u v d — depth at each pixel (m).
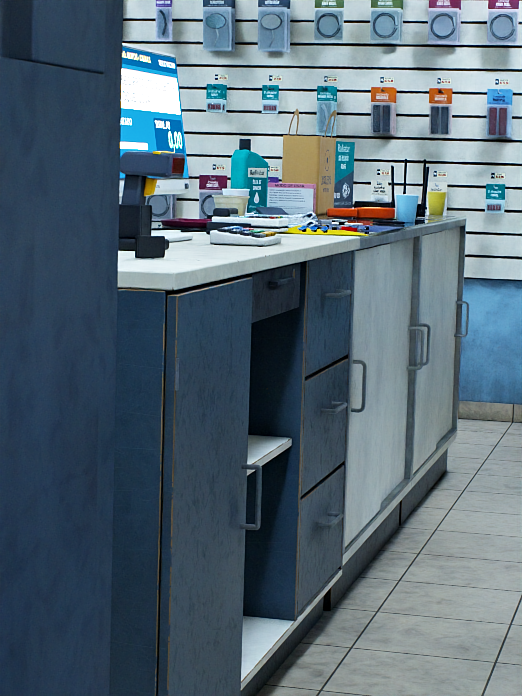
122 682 2.666
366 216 5.322
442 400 5.831
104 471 1.120
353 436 4.181
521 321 7.292
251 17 7.436
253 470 3.271
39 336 0.895
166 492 2.619
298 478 3.589
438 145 7.286
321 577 3.872
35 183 0.878
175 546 2.646
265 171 4.846
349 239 3.898
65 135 0.916
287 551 3.612
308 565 3.725
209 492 2.823
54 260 0.911
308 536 3.707
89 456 0.983
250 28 7.442
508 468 6.209
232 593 3.010
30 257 0.877
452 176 7.285
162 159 3.080
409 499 5.303
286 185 4.941
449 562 4.707
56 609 0.944
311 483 3.707
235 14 7.452
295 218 4.365
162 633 2.644
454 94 7.248
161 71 3.625
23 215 0.865
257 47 7.442
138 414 2.614
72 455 0.955
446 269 5.744
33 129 0.871
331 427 3.888
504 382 7.337
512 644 3.914
